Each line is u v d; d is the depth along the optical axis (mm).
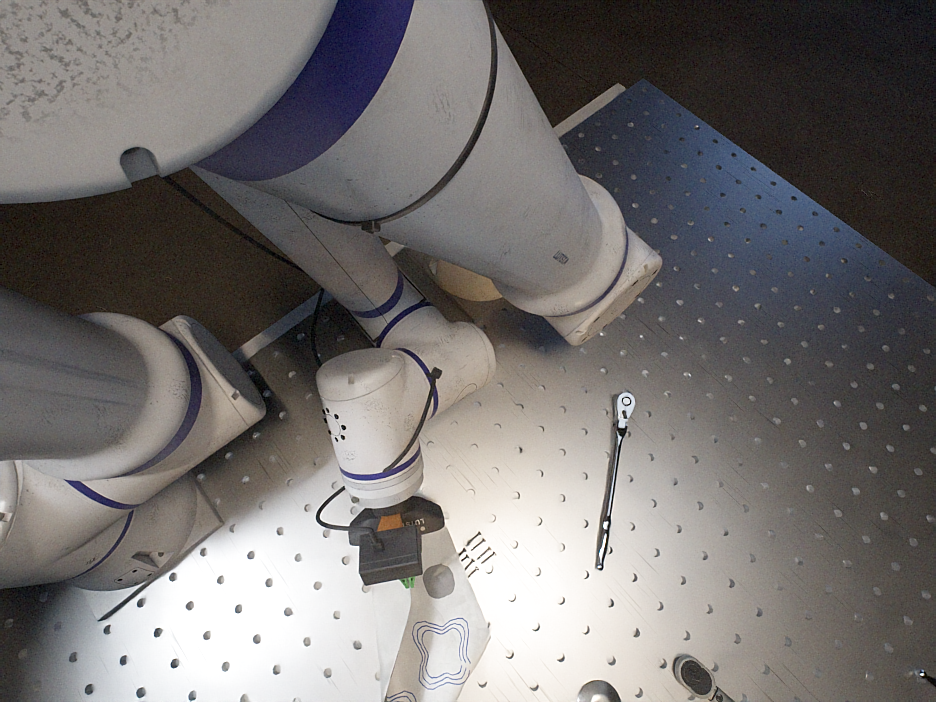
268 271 1903
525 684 636
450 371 566
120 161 96
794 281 865
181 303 1848
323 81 122
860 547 700
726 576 685
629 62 2351
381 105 140
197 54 84
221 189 325
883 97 2273
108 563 588
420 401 534
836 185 2078
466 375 585
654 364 804
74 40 72
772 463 745
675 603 672
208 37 83
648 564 690
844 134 2186
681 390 788
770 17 2479
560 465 742
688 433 761
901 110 2243
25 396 280
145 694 629
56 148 81
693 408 776
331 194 170
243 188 321
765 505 721
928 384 794
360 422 493
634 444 754
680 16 2478
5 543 437
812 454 750
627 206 924
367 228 202
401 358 527
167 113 88
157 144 91
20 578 482
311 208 191
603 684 633
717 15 2482
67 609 665
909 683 638
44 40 70
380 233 229
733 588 680
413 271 868
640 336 836
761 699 631
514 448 751
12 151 77
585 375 796
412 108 150
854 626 663
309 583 679
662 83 2299
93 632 655
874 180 2089
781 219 915
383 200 184
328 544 698
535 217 280
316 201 177
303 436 756
